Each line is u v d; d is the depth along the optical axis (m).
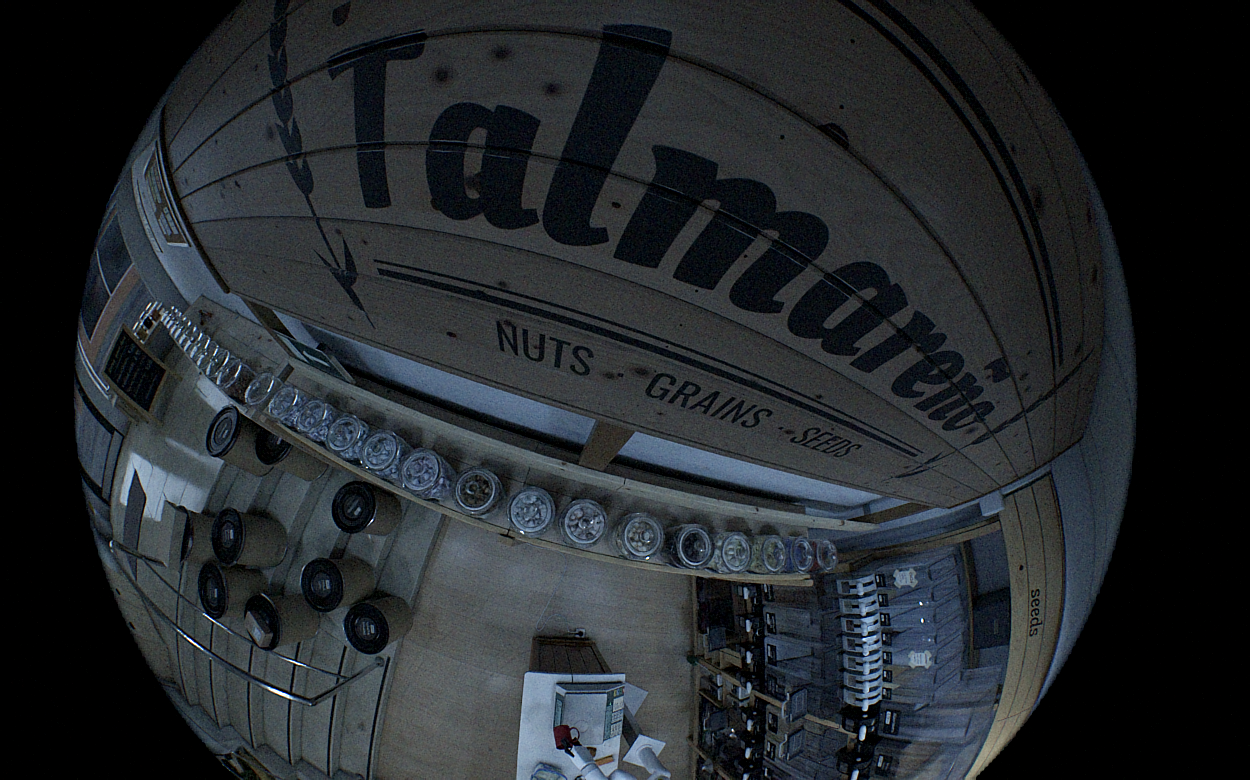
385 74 0.077
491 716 1.166
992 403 0.159
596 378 0.314
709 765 0.869
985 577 0.458
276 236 0.184
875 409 0.243
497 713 1.193
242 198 0.124
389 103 0.095
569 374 0.323
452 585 1.680
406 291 0.248
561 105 0.105
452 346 0.320
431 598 1.574
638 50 0.076
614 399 0.345
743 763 0.662
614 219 0.160
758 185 0.120
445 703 1.128
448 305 0.257
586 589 1.928
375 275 0.233
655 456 0.783
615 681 1.028
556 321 0.250
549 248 0.186
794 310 0.181
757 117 0.090
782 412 0.291
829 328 0.183
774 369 0.238
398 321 0.296
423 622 1.450
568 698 0.858
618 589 1.980
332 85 0.070
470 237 0.189
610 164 0.130
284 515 1.009
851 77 0.053
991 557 0.471
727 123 0.098
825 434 0.308
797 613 1.132
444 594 1.623
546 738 0.769
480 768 0.844
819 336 0.192
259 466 0.893
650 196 0.142
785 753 0.491
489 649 1.484
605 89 0.095
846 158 0.088
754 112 0.089
